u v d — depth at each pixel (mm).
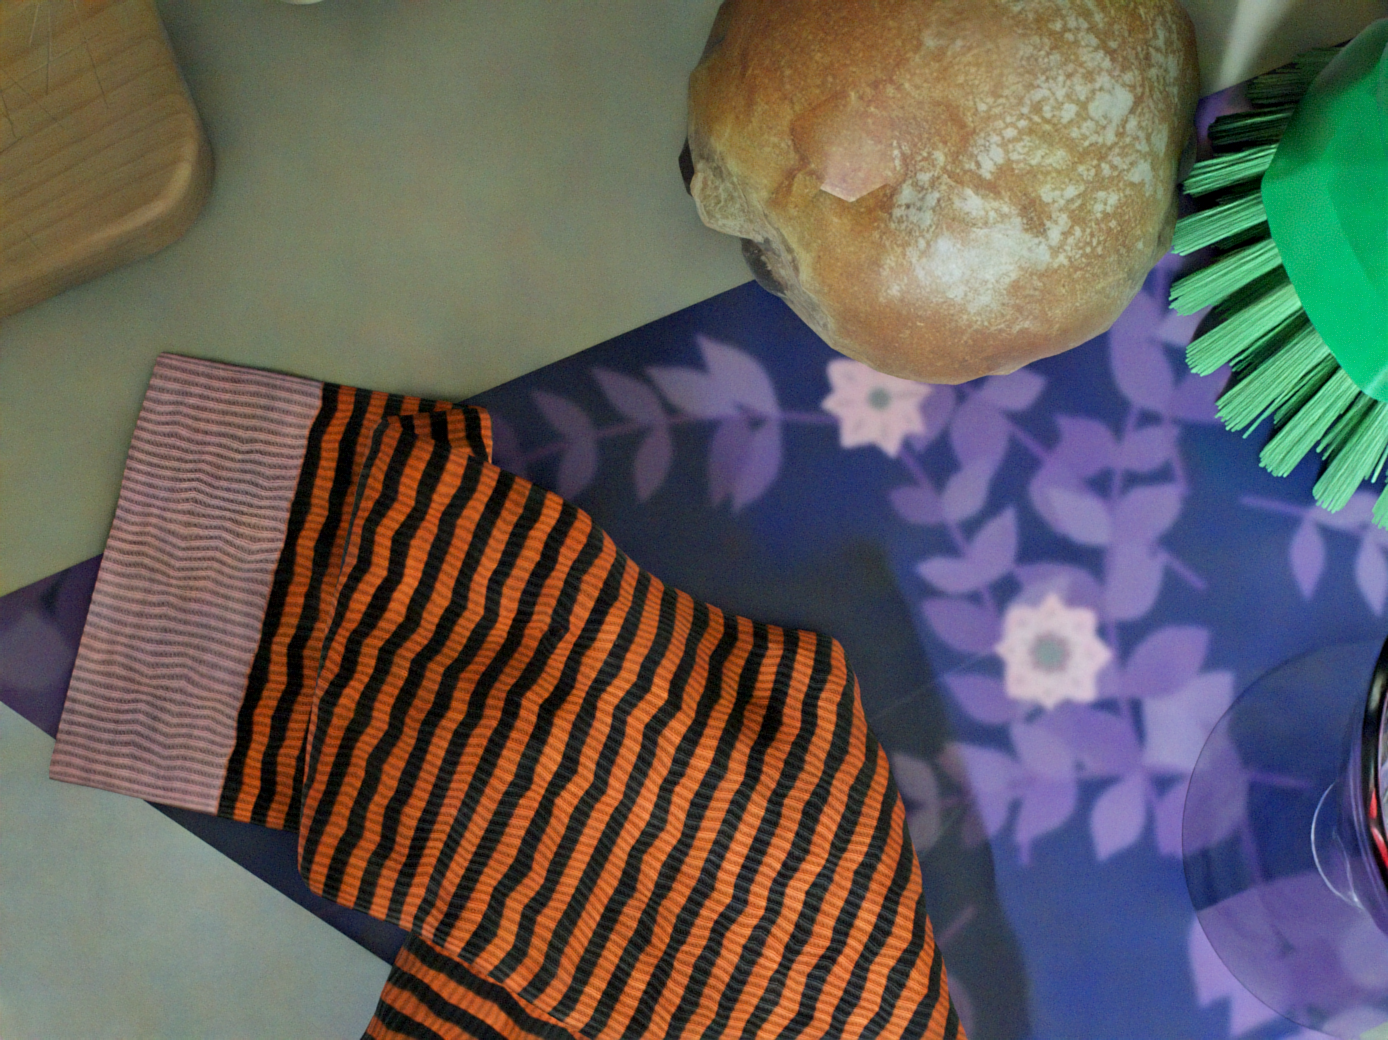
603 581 442
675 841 438
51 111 462
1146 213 432
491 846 427
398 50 485
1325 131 422
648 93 482
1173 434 465
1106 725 453
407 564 443
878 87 420
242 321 473
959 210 419
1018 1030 442
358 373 471
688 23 485
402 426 457
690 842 437
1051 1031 441
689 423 467
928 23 417
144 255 473
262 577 458
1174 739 453
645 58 484
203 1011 444
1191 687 455
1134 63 424
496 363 471
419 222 477
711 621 453
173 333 473
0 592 462
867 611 459
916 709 455
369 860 434
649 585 451
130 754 452
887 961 430
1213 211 458
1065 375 468
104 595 458
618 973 429
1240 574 459
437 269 475
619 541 462
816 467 465
